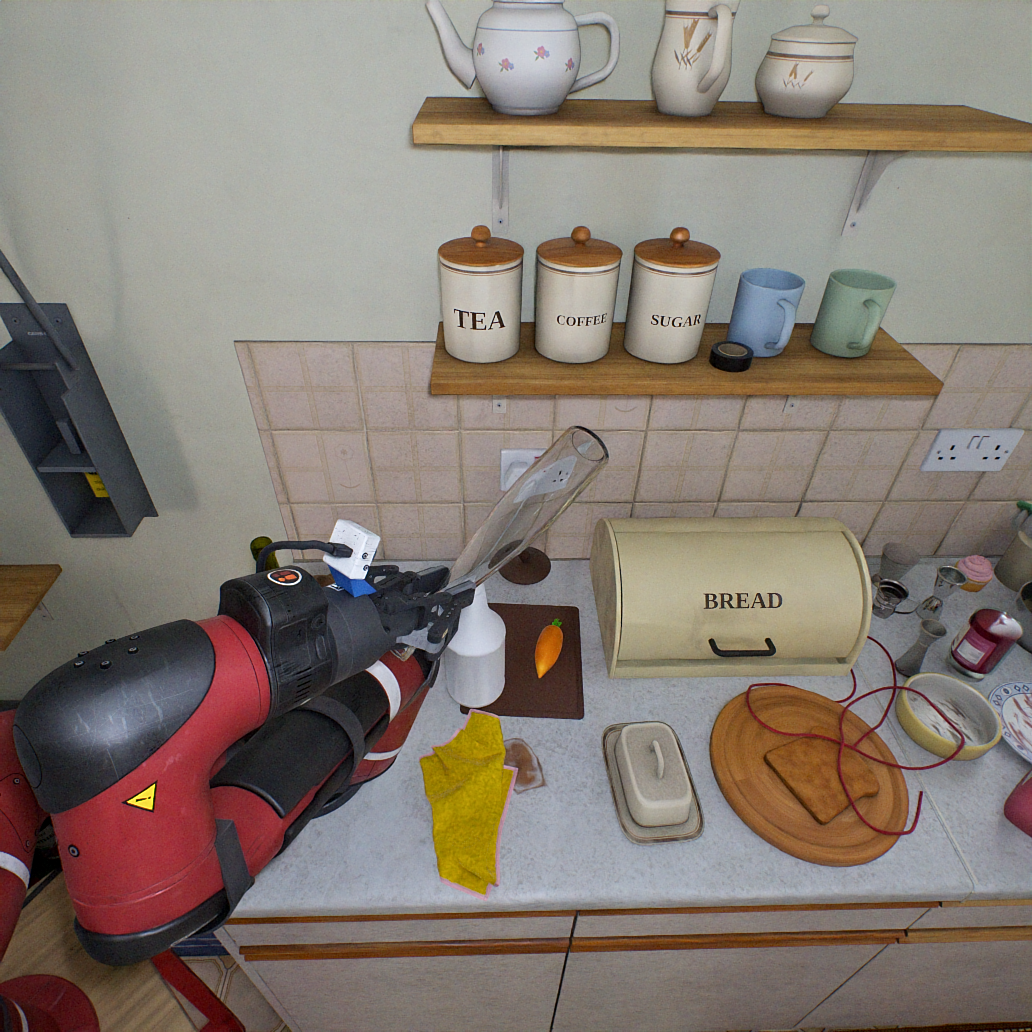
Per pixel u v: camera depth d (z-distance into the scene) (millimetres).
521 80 640
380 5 722
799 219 881
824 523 1076
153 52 743
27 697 363
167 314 942
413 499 1166
